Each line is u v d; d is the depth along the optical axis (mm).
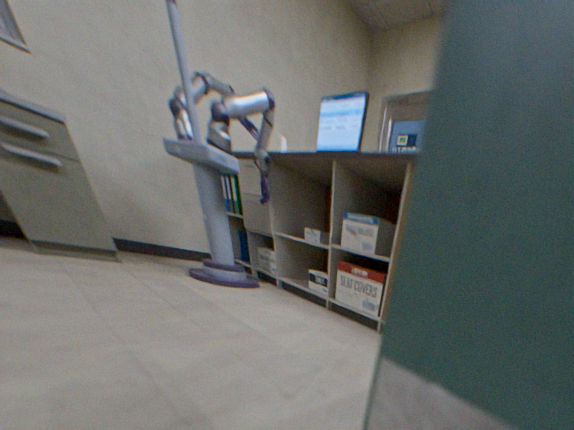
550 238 291
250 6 1986
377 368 576
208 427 608
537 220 294
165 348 887
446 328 422
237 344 1055
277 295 2051
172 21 1267
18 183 1338
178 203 2243
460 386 441
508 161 293
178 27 1284
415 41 2489
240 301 1639
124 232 2091
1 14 1418
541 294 315
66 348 752
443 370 454
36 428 498
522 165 286
